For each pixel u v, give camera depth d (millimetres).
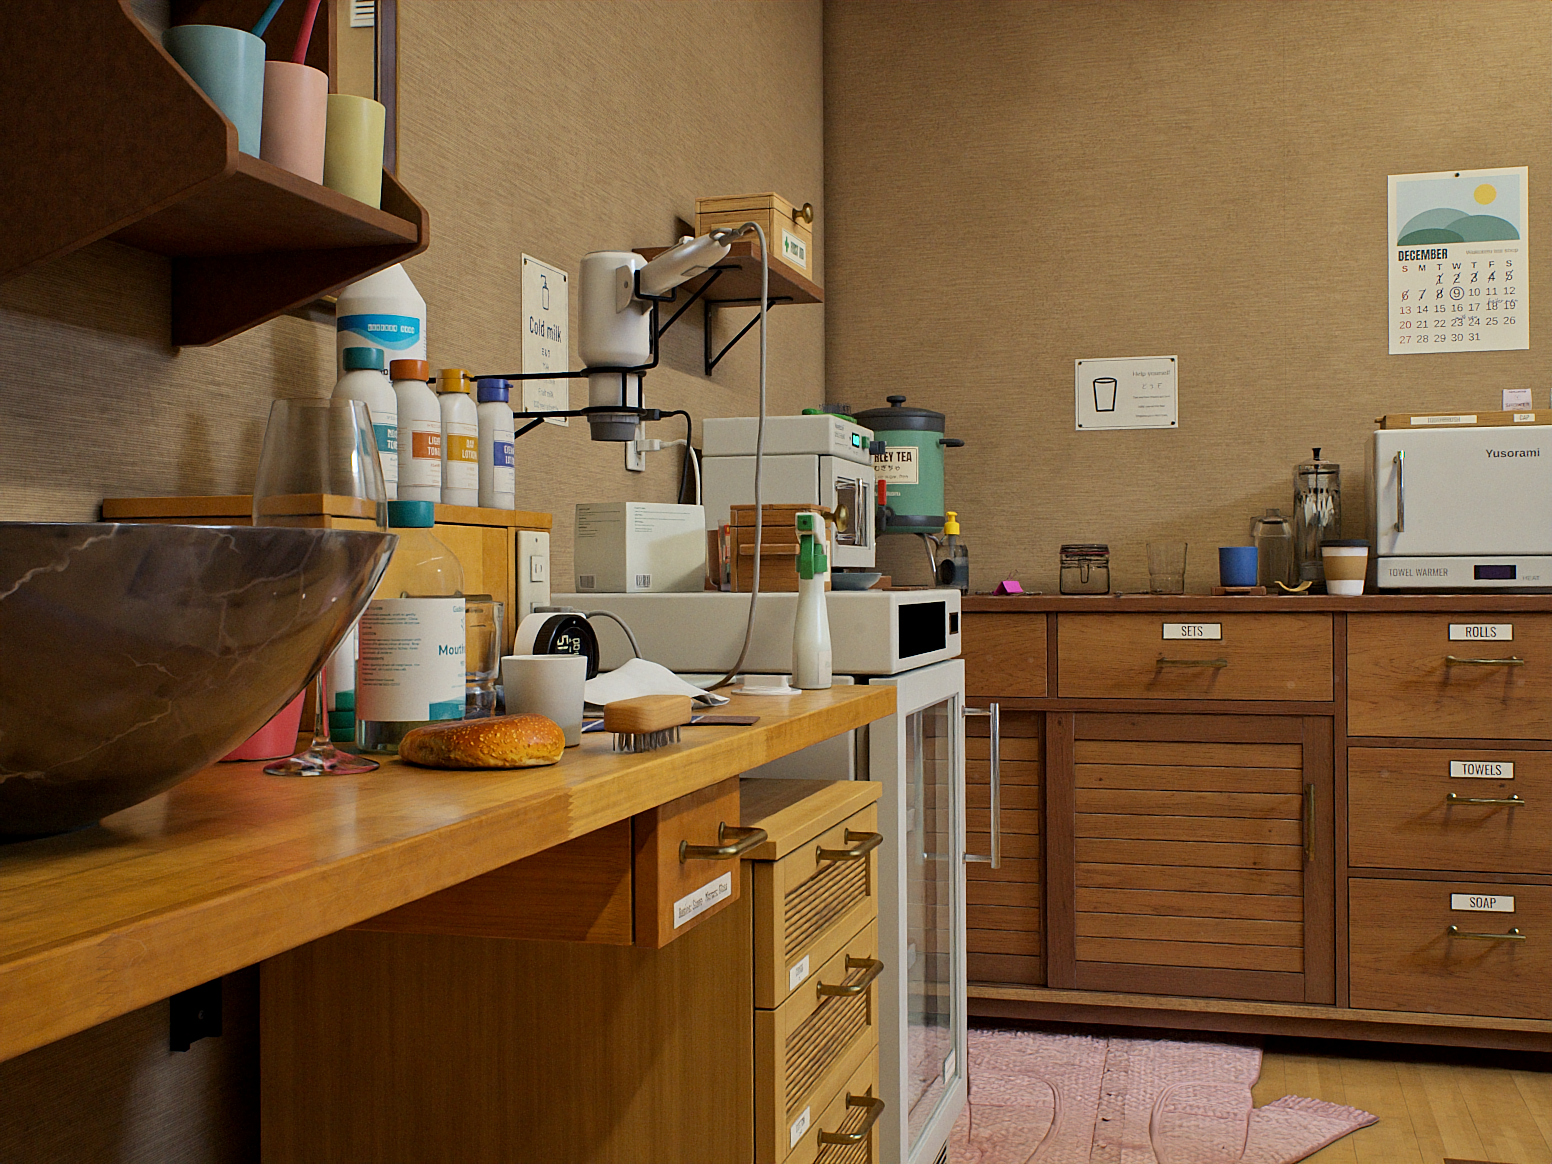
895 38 3668
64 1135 1317
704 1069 1388
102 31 1151
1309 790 2980
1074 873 3137
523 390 2160
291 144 1246
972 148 3623
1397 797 2980
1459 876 2953
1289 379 3449
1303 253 3442
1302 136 3443
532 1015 1429
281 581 720
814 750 1915
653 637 1967
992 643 3172
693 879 1196
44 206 1164
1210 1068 2962
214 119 1128
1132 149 3533
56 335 1314
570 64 2321
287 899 669
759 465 1606
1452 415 3029
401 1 1856
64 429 1323
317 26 1417
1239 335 3475
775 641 1927
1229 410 3481
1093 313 3555
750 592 2003
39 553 634
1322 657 3014
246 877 668
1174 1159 2509
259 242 1385
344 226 1325
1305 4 3441
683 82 2788
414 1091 1458
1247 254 3471
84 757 706
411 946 1459
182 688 710
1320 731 3020
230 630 710
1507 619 2933
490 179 2072
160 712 712
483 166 2053
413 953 1458
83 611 654
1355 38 3415
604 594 1986
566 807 943
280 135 1242
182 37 1158
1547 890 2915
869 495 2927
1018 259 3597
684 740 1222
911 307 3658
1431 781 2965
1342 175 3422
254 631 723
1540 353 3323
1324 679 3013
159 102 1139
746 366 3129
